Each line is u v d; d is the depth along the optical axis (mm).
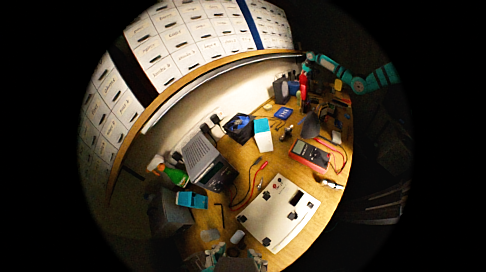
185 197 239
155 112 128
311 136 294
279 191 243
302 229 154
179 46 81
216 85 346
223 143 467
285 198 224
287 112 452
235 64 194
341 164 206
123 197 146
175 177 298
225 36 120
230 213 253
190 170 227
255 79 458
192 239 202
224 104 425
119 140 73
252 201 252
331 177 204
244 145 412
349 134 241
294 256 106
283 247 138
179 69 117
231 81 380
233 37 132
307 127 295
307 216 165
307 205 184
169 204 215
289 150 298
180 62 109
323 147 274
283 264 98
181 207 260
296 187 230
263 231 182
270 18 112
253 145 396
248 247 164
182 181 324
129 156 177
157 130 256
